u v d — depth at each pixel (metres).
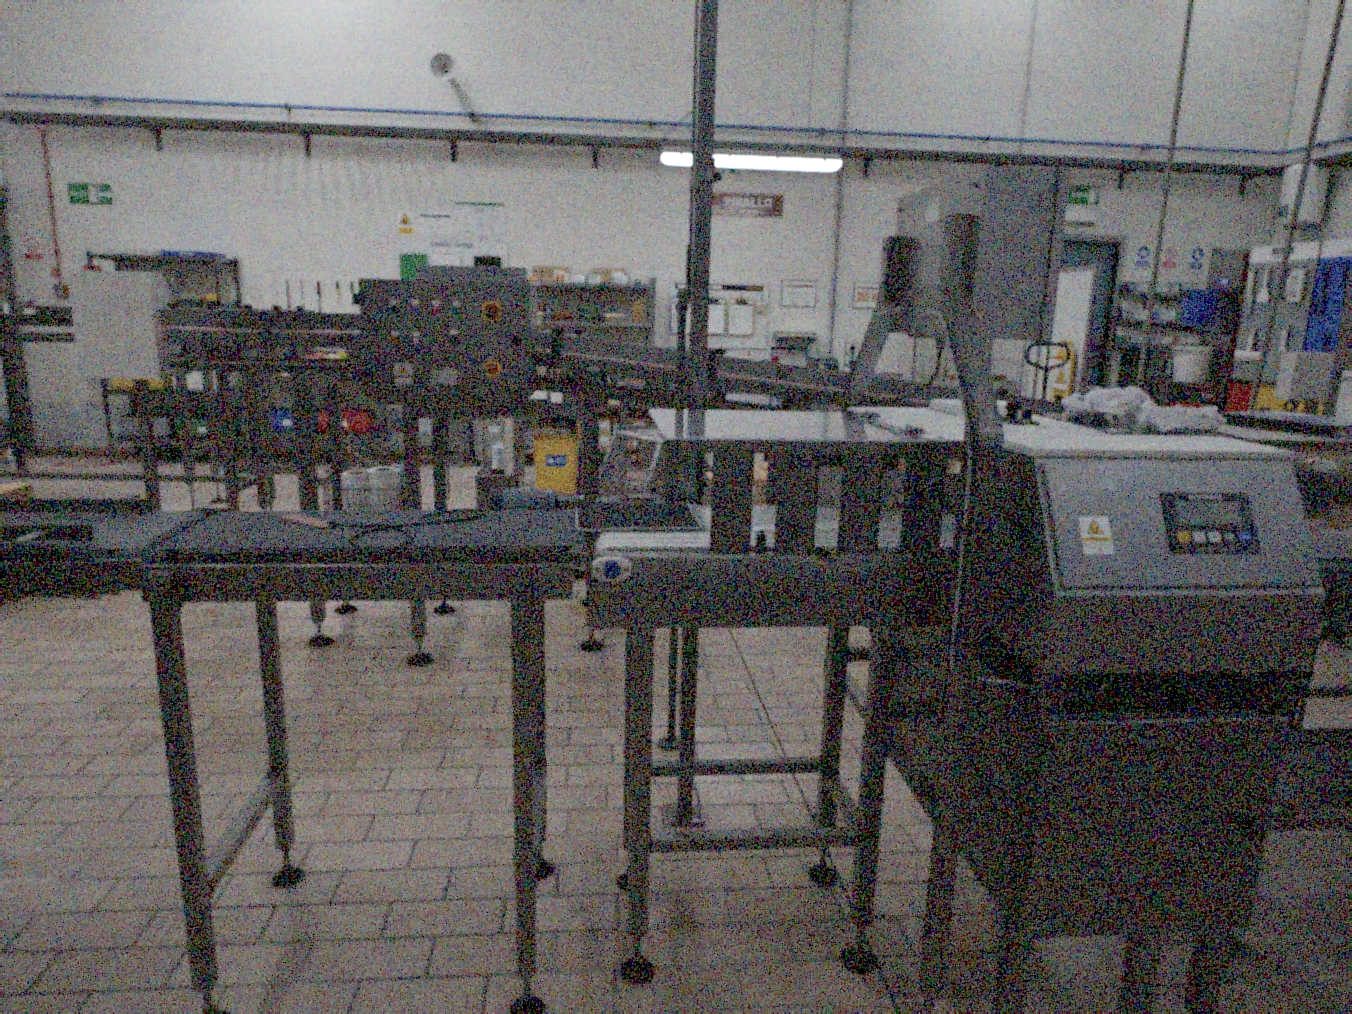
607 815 2.436
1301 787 2.037
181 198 7.480
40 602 4.026
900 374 8.169
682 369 2.577
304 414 3.404
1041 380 7.421
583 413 3.428
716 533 1.615
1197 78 8.038
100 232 7.479
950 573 1.575
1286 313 5.860
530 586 1.542
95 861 2.176
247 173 7.485
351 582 1.545
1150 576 1.382
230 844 1.757
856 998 1.800
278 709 2.018
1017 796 1.525
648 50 7.564
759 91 7.719
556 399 7.775
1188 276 8.435
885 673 1.739
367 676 3.313
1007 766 1.562
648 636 1.633
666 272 7.982
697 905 2.074
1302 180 2.447
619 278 7.619
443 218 7.706
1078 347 6.860
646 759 1.732
